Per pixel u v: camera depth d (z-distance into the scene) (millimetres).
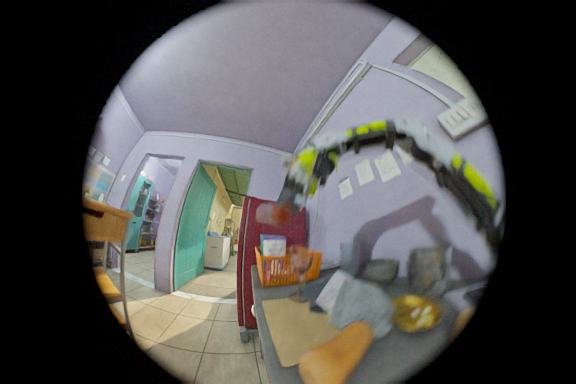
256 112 1175
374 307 114
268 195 1569
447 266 82
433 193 204
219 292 1034
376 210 446
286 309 188
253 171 1582
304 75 719
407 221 294
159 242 698
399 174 344
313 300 208
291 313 173
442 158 79
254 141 1707
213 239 2005
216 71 528
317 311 174
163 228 776
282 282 340
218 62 440
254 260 703
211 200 1975
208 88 686
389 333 64
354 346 52
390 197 382
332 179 818
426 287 104
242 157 1571
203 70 457
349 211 616
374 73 354
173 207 914
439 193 182
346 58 466
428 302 71
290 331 116
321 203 915
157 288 476
